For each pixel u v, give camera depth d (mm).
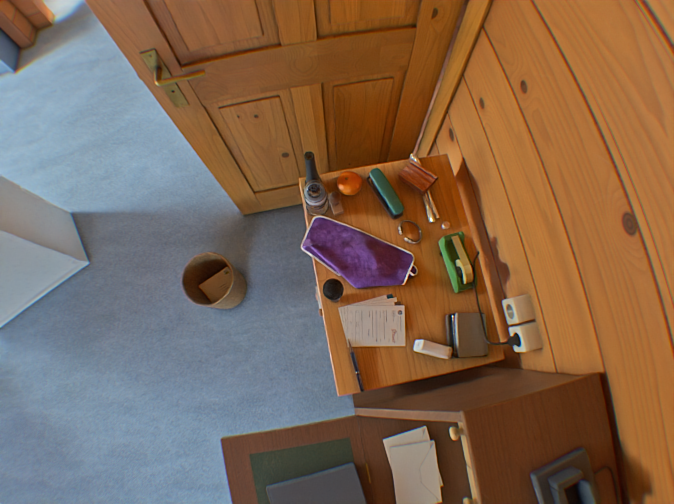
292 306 1707
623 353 530
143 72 806
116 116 1979
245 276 1743
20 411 1584
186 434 1571
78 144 1942
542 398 573
